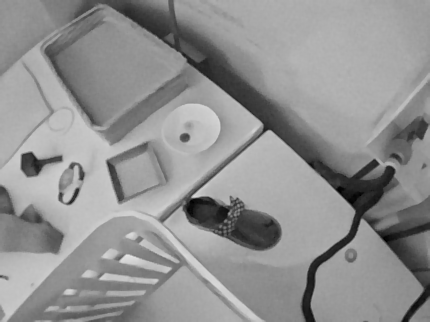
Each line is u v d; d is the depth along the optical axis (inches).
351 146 19.03
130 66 20.00
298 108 21.22
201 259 15.06
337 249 14.83
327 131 20.25
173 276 14.48
